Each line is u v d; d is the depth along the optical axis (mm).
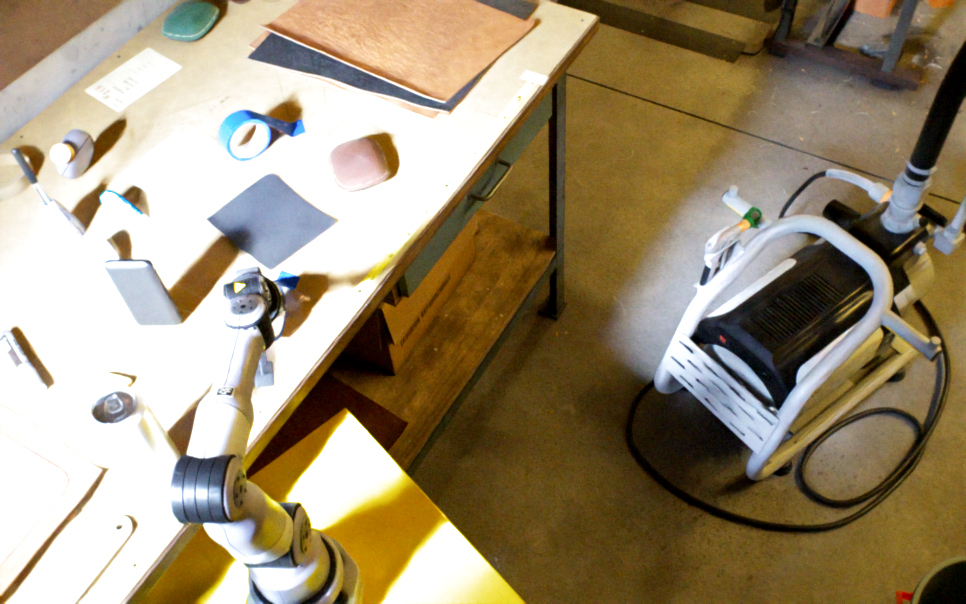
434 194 1519
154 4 1864
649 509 2121
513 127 1622
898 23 2737
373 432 1980
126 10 1810
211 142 1621
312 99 1677
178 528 1196
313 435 1428
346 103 1665
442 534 1321
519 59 1710
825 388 2024
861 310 2022
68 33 1709
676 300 2465
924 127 1850
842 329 2003
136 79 1737
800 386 1896
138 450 1154
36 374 1333
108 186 1575
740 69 2995
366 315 1411
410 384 2049
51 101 1740
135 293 1323
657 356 2364
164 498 1222
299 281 1427
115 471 1250
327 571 1178
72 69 1753
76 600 1139
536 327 2439
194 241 1489
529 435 2251
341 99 1672
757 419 1982
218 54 1770
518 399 2313
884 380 2233
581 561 2058
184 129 1649
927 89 2890
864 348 2028
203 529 1347
